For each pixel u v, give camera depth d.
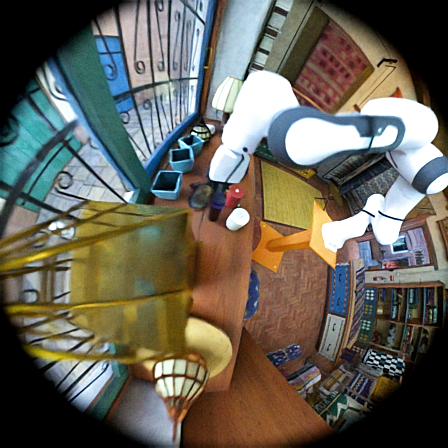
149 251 0.091
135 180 0.243
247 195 0.462
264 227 1.182
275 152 0.132
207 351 0.176
